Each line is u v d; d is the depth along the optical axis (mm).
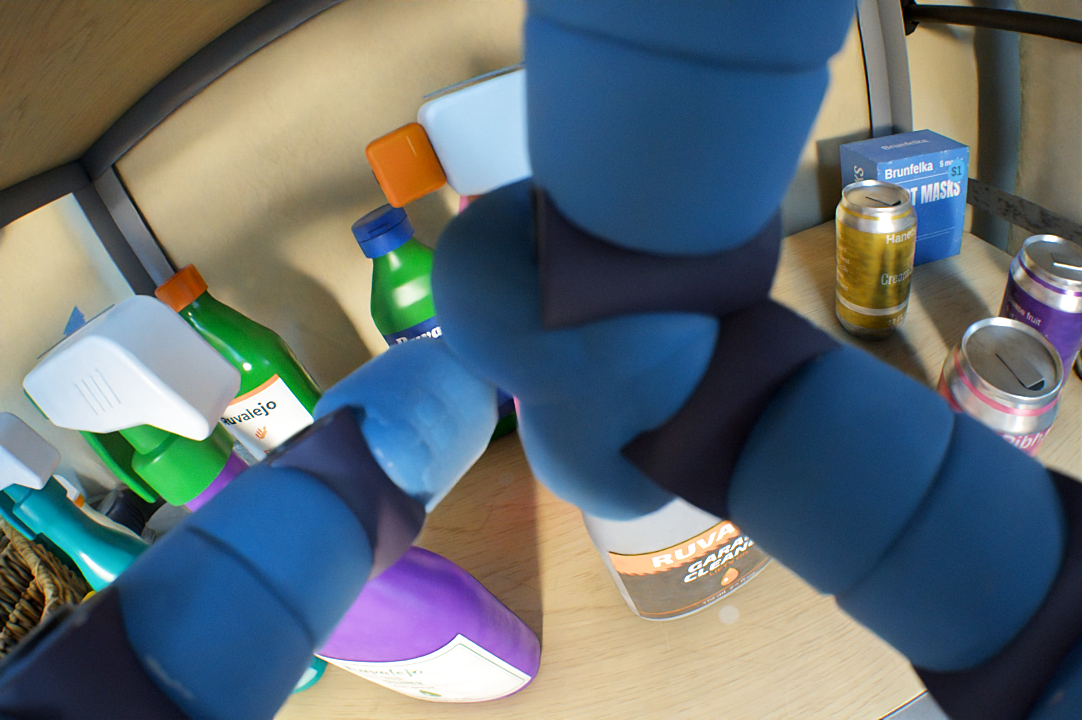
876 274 268
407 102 370
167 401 91
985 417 124
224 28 284
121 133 317
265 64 328
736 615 203
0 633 254
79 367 85
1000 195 322
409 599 152
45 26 110
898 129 394
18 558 347
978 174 454
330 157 387
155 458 103
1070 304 127
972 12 231
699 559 171
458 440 55
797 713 146
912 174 293
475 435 58
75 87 190
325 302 467
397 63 349
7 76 115
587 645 222
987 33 330
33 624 302
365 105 366
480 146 89
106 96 243
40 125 192
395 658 155
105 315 93
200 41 277
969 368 133
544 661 222
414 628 151
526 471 350
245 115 350
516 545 297
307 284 453
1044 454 162
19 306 393
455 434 54
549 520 305
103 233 345
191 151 356
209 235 405
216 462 118
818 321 351
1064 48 168
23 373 447
